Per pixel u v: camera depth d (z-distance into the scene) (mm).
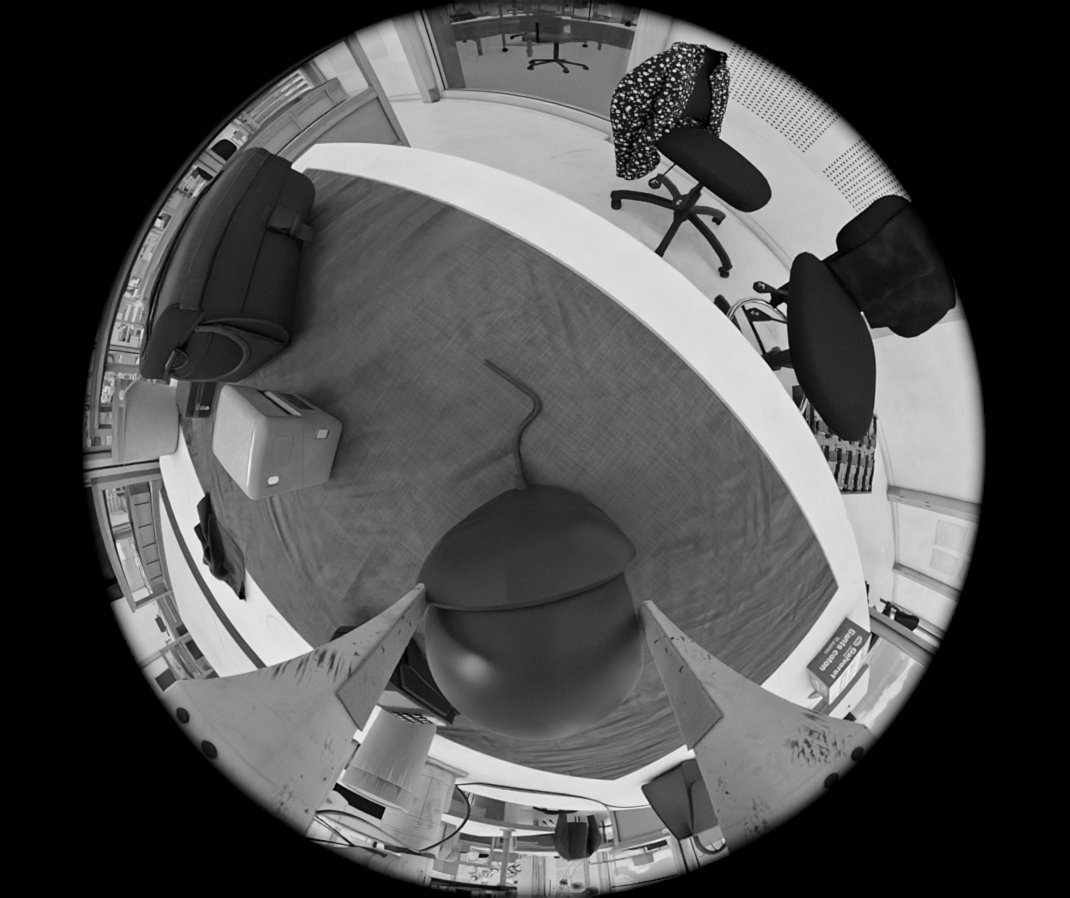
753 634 216
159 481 279
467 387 207
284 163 92
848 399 338
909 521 691
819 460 205
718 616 214
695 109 283
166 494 260
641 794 252
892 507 930
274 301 149
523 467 209
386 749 147
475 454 209
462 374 206
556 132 871
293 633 230
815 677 190
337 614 222
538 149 886
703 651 57
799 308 336
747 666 219
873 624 240
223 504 221
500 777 242
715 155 414
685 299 200
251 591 229
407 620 73
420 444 210
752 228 862
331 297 204
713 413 204
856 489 795
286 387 210
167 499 258
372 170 194
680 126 430
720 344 202
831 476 205
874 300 217
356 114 245
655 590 213
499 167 899
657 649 70
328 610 222
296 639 230
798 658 221
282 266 149
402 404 208
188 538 234
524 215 198
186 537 234
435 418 208
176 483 228
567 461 208
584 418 206
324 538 217
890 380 607
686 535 210
